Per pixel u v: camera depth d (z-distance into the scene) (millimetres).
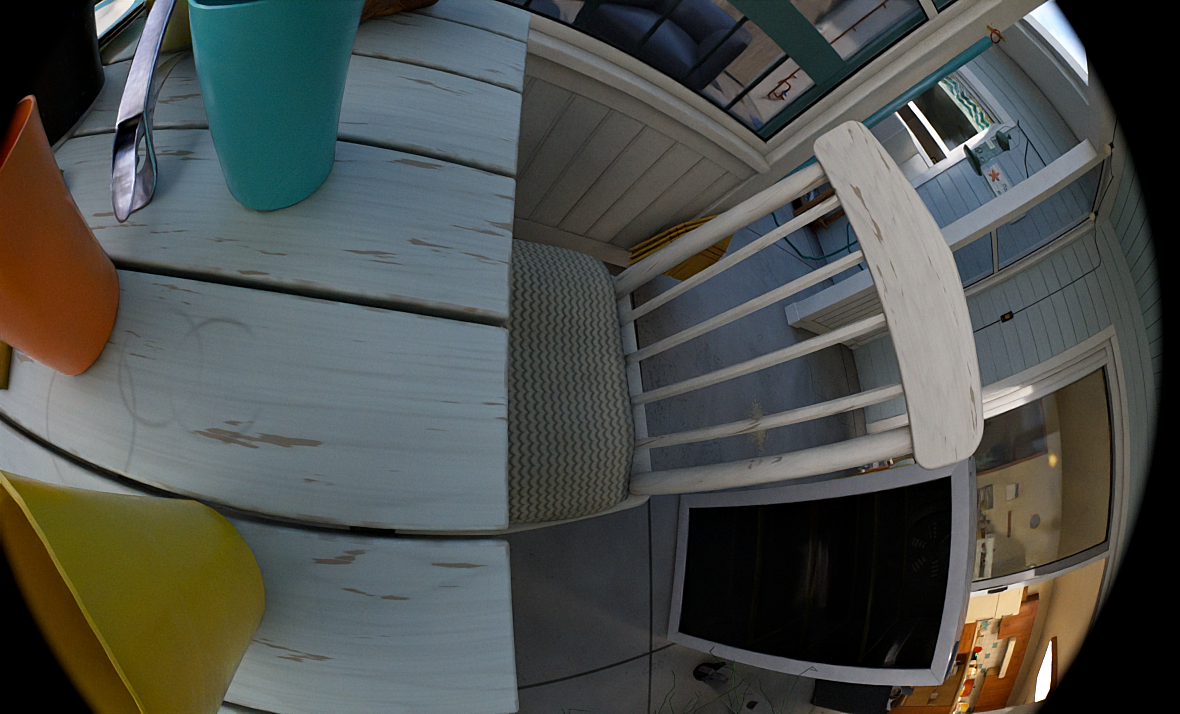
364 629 111
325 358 142
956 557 344
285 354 133
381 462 141
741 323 1557
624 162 854
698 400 1281
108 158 84
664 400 1206
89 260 60
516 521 418
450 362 169
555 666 763
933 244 227
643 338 1246
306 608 103
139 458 82
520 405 425
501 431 170
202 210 123
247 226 136
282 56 74
